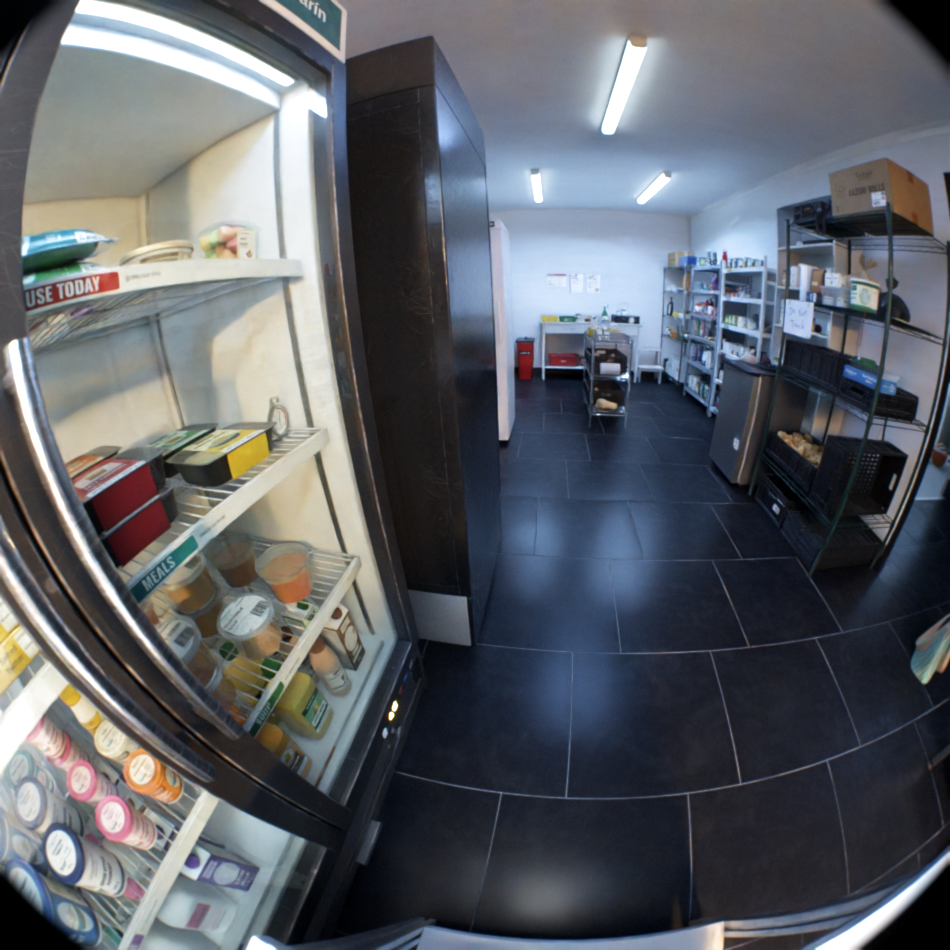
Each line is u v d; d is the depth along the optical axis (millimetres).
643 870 511
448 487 995
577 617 1472
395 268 764
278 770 371
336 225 512
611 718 1020
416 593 1231
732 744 804
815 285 1309
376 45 947
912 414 910
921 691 530
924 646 629
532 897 499
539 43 988
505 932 400
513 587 1678
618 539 1934
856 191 747
